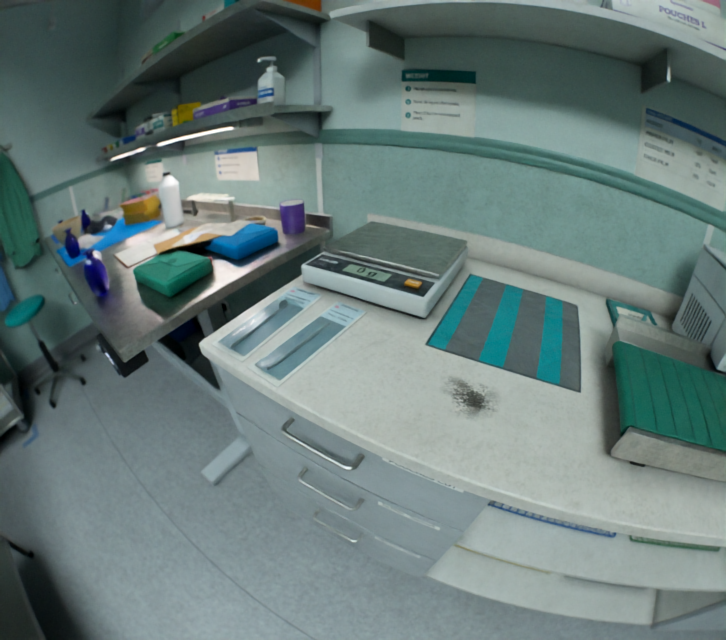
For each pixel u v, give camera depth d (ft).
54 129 3.992
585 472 1.008
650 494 0.803
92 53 3.895
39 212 4.359
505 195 2.481
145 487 3.371
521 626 1.842
